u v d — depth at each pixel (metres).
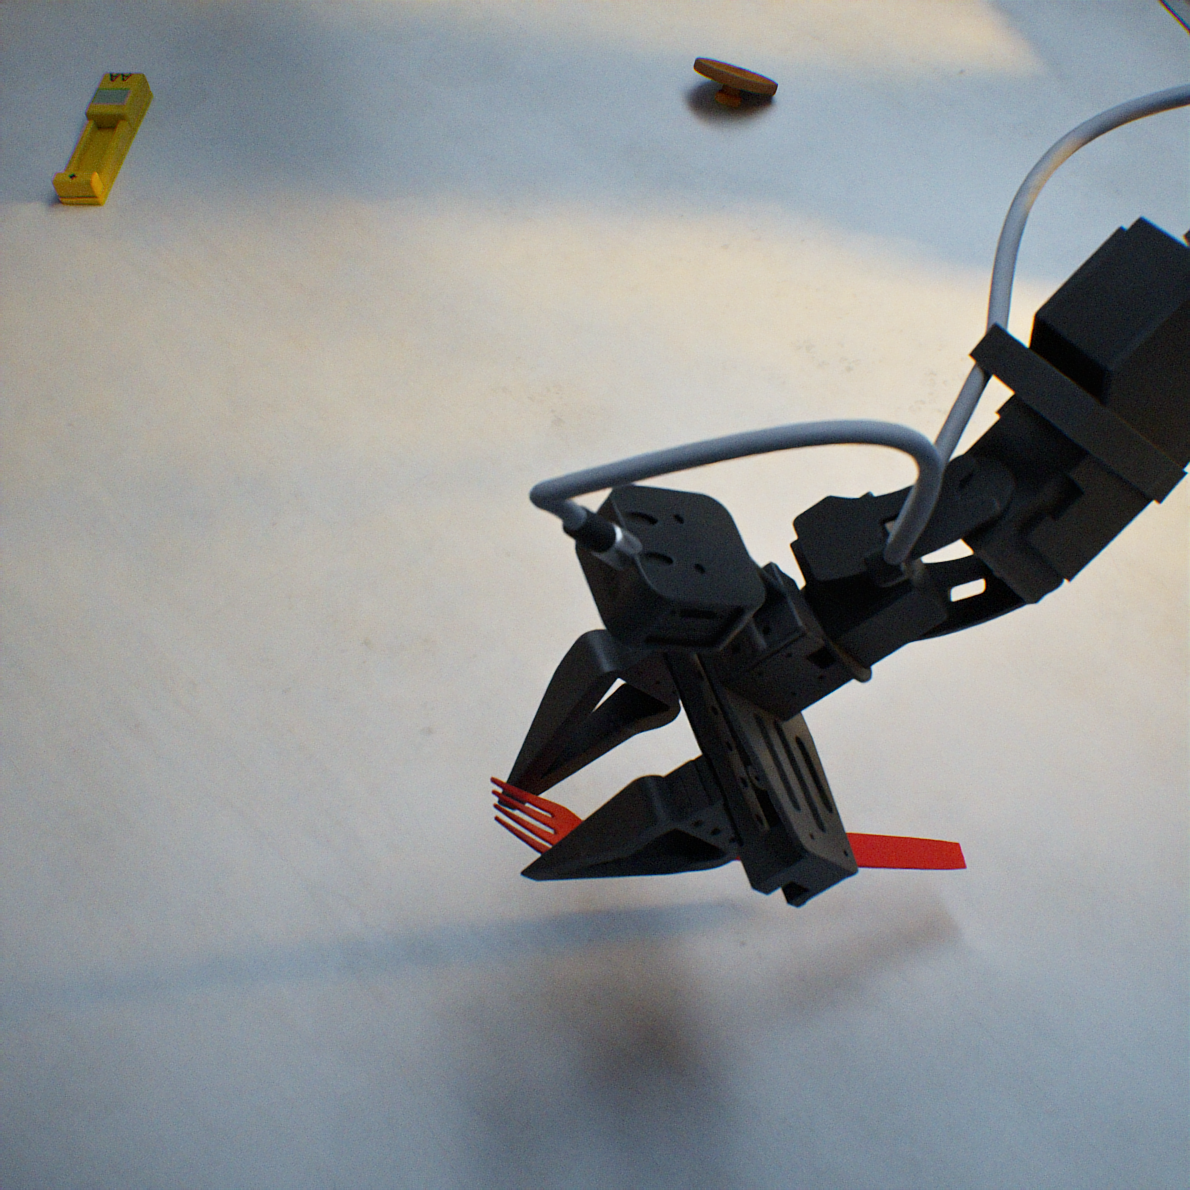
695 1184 0.684
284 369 0.969
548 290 0.982
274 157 1.076
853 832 0.765
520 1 1.140
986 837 0.756
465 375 0.951
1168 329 0.545
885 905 0.743
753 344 0.940
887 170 1.008
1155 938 0.721
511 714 0.820
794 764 0.614
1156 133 1.000
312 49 1.136
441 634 0.852
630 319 0.961
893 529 0.577
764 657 0.589
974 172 0.998
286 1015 0.745
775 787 0.581
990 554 0.575
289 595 0.876
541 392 0.937
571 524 0.512
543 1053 0.722
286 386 0.961
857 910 0.743
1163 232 0.553
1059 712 0.788
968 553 0.844
